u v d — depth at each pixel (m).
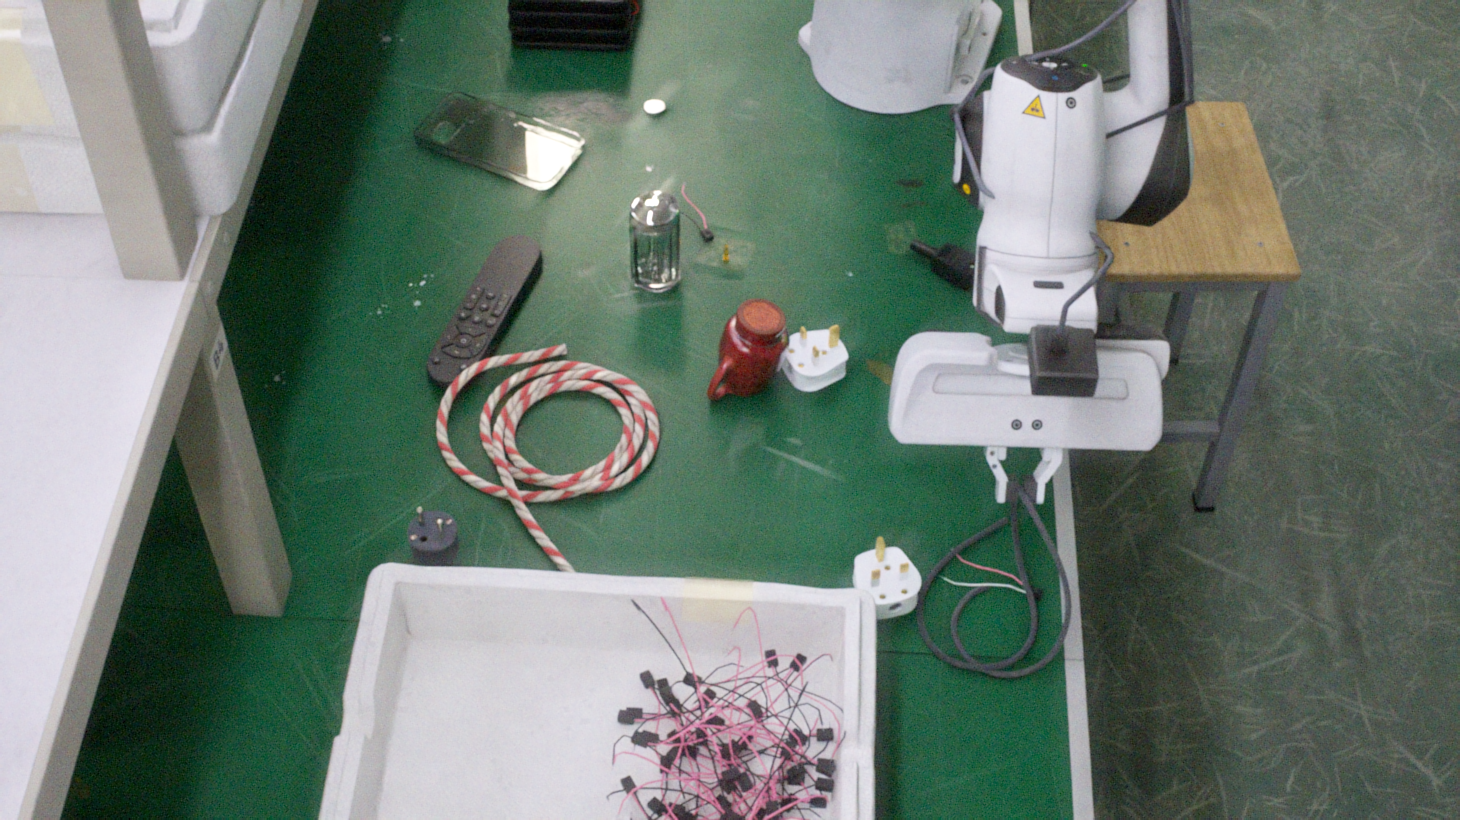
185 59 1.041
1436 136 2.903
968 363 1.314
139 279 1.100
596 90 1.765
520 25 1.795
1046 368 1.184
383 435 1.485
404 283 1.595
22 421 1.026
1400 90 2.976
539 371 1.523
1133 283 2.070
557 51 1.803
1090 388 1.190
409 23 1.831
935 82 1.739
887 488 1.459
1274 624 2.284
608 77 1.778
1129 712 2.200
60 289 1.094
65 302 1.087
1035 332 1.202
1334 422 2.502
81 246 1.118
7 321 1.076
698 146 1.715
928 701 1.333
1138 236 2.081
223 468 1.237
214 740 1.300
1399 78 2.997
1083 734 1.315
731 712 1.230
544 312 1.575
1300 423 2.499
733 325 1.479
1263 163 2.169
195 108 1.069
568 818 1.243
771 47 1.812
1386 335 2.611
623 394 1.517
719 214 1.656
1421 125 2.919
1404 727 2.187
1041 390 1.193
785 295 1.592
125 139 1.013
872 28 1.693
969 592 1.390
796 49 1.810
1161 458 2.455
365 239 1.630
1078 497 2.411
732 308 1.582
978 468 1.473
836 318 1.576
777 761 1.275
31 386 1.043
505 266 1.590
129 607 1.372
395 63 1.789
